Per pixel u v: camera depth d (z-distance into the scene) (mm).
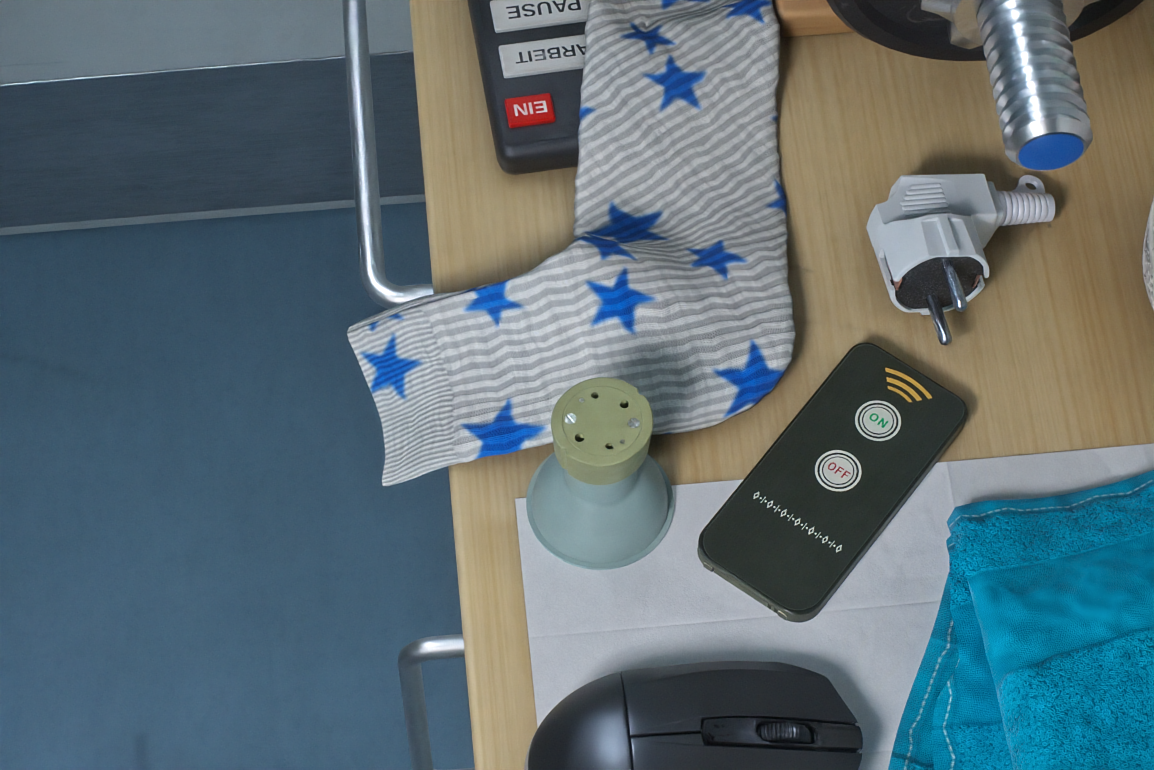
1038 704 908
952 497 987
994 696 937
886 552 976
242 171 2040
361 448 2009
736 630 962
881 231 1010
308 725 1907
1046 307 1025
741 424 1001
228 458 2005
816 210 1045
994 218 1020
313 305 2066
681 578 971
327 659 1930
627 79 1043
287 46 1914
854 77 1074
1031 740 902
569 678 953
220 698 1916
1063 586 939
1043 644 921
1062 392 1008
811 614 959
